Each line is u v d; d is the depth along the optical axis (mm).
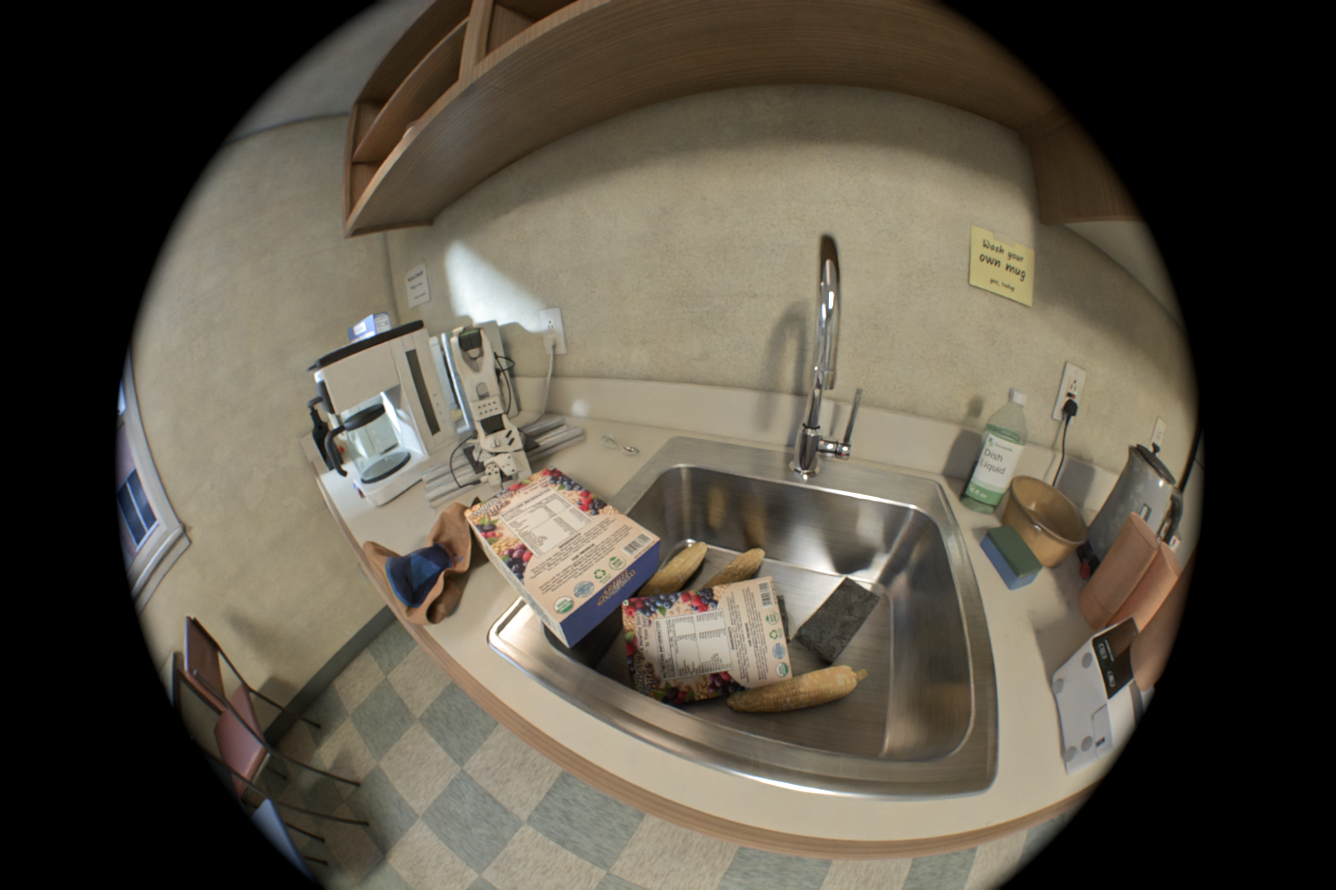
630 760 183
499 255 670
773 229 421
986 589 247
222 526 391
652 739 196
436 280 818
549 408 834
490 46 141
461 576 358
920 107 168
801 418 552
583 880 362
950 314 349
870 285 398
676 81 275
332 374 357
